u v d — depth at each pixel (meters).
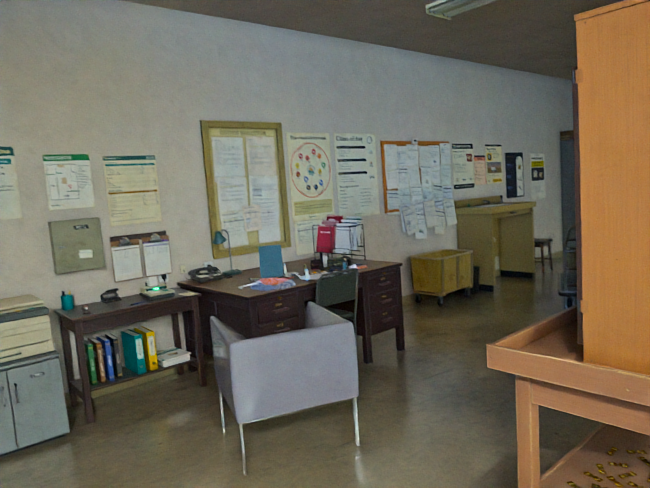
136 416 3.556
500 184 7.587
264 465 2.797
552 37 6.017
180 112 4.339
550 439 2.840
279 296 3.637
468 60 6.924
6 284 3.553
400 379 3.886
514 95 7.763
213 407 3.619
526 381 1.951
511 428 3.000
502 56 6.823
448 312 5.736
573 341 2.135
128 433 3.300
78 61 3.804
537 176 8.288
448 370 3.995
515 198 7.875
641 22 1.597
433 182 6.529
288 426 3.244
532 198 8.209
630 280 1.718
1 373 3.032
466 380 3.770
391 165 6.019
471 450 2.792
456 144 6.851
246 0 4.189
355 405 2.913
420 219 6.351
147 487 2.657
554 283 6.807
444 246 6.758
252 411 2.676
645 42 1.596
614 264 1.751
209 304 3.997
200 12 4.381
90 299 3.920
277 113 4.978
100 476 2.795
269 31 4.886
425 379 3.849
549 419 3.072
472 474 2.563
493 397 3.443
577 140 1.796
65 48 3.743
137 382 4.173
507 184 7.708
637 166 1.659
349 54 5.558
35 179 3.649
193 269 4.299
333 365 2.818
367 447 2.911
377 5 4.532
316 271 4.352
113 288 4.030
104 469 2.867
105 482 2.731
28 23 3.581
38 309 3.194
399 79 6.087
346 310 4.422
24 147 3.596
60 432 3.254
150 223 4.205
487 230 6.534
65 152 3.770
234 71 4.658
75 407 3.787
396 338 4.560
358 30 5.233
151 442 3.155
